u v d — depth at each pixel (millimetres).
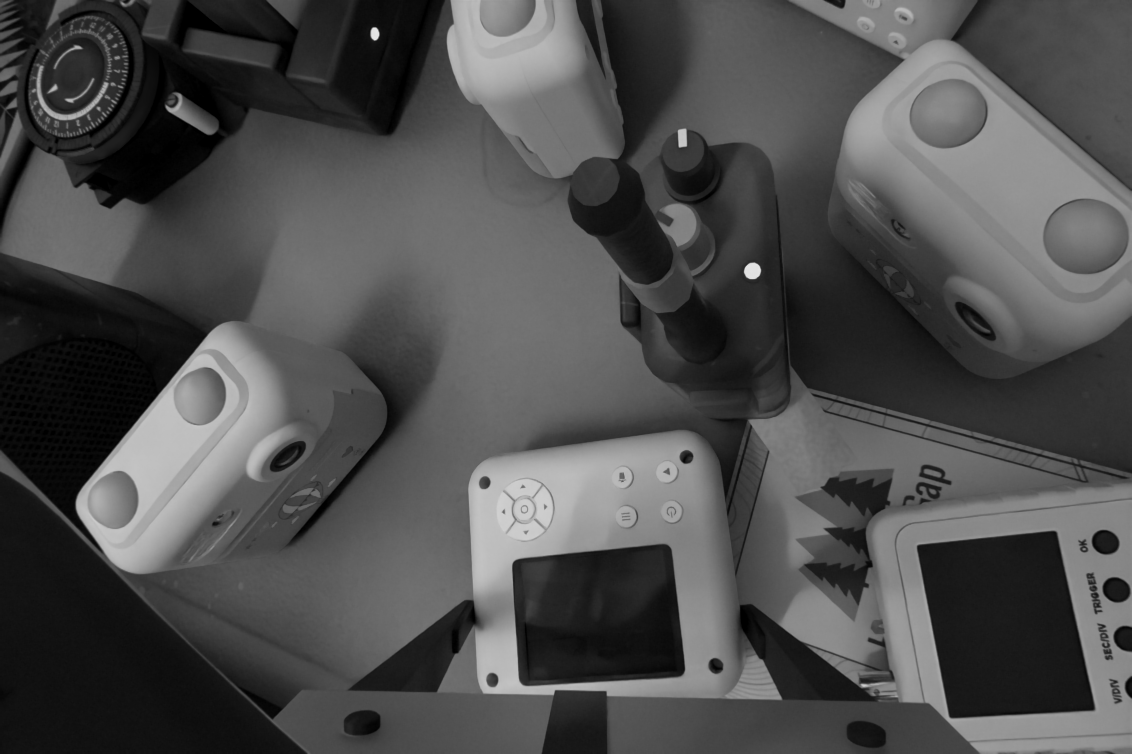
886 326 276
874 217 227
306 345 288
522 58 234
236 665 325
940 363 270
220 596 331
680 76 309
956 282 205
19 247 387
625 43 317
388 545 314
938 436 266
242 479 253
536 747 121
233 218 355
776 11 302
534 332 310
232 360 246
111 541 246
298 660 319
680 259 119
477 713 133
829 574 269
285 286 343
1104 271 183
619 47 317
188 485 244
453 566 306
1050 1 276
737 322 177
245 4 283
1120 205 184
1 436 262
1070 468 254
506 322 314
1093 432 255
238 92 338
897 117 200
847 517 270
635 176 92
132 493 243
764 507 277
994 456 261
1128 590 227
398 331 326
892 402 272
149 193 364
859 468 271
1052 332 191
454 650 233
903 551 244
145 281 364
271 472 257
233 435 243
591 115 261
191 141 347
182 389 237
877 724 130
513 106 247
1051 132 193
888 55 289
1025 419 261
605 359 301
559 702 135
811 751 120
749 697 270
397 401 322
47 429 276
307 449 265
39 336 259
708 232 179
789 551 273
